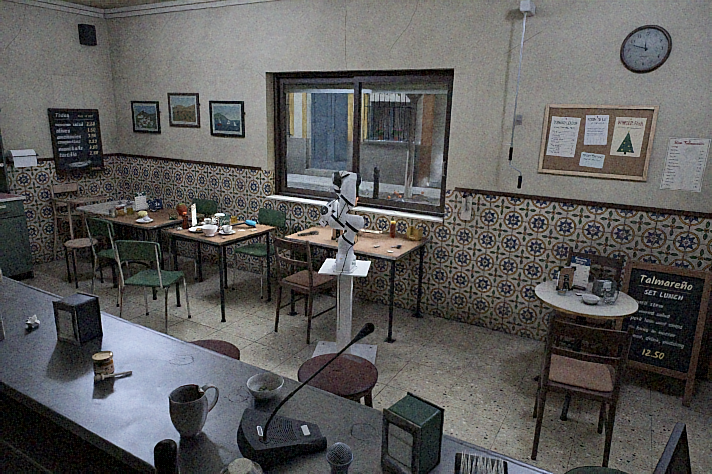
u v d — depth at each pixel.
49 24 5.426
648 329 3.326
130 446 1.124
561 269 3.137
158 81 5.744
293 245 3.795
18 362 1.473
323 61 4.586
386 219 4.600
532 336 4.130
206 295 4.900
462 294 4.371
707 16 3.123
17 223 5.020
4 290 2.031
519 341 4.082
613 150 3.531
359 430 1.201
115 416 1.231
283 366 3.590
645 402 3.255
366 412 1.273
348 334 3.613
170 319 4.329
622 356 2.402
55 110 5.582
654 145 3.411
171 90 5.668
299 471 1.060
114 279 5.014
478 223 4.161
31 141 5.443
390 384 3.390
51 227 5.771
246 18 4.925
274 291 5.054
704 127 3.249
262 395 1.287
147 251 3.809
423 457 1.033
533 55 3.677
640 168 3.471
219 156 5.505
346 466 0.896
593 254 3.671
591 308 2.889
